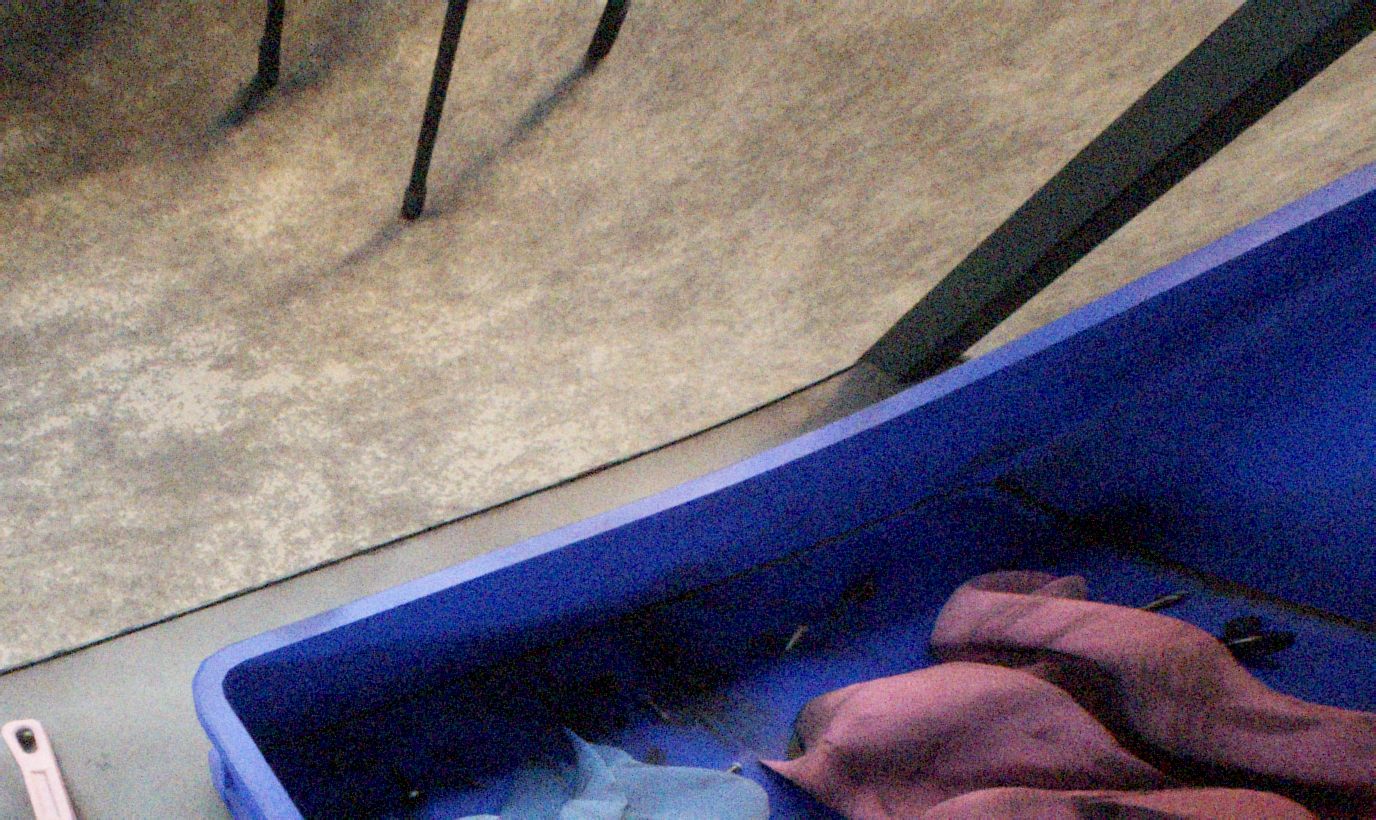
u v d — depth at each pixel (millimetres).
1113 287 969
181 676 579
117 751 555
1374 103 1004
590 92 1119
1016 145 1039
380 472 921
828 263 1016
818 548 604
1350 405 541
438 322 1011
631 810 488
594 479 650
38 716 566
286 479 917
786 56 1108
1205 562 579
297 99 1135
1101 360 514
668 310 1008
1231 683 464
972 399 482
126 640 591
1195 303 500
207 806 539
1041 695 480
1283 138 1004
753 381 965
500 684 562
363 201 1083
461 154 1103
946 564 597
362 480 916
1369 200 484
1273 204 981
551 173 1087
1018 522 608
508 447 935
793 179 1057
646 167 1081
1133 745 504
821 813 525
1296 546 562
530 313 1014
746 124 1087
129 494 907
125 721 564
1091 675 502
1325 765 458
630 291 1021
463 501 904
